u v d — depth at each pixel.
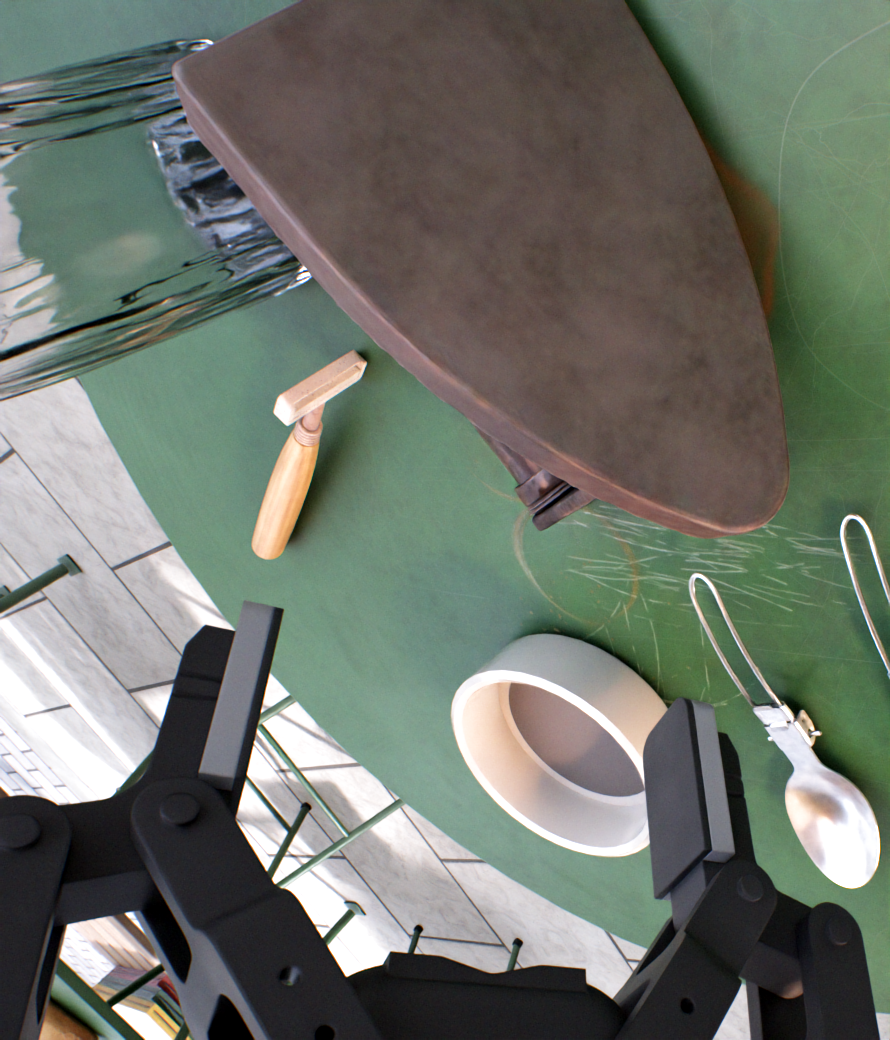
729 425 0.244
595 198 0.230
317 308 0.358
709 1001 0.148
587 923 2.079
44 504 2.080
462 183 0.216
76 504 2.011
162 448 0.463
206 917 0.126
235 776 0.142
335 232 0.204
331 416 0.391
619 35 0.235
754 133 0.247
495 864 0.564
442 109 0.215
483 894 2.233
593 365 0.228
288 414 0.340
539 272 0.223
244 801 2.578
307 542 0.454
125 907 0.139
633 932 0.536
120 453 0.483
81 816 0.132
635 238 0.234
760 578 0.337
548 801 0.455
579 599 0.388
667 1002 0.144
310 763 2.245
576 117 0.229
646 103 0.237
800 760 0.373
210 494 0.468
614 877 0.509
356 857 2.452
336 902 2.712
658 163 0.238
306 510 0.439
